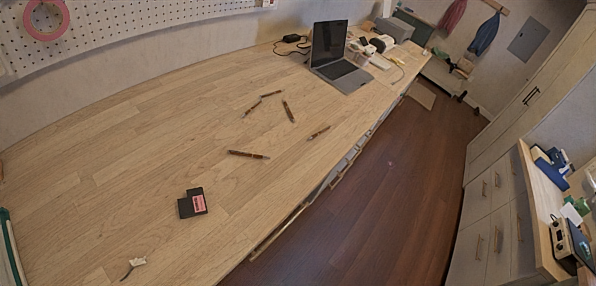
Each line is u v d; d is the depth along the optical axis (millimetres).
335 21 977
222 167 564
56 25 356
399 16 3204
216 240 440
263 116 727
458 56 3181
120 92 642
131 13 505
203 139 607
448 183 1867
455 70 3022
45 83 418
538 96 1326
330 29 977
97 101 590
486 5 2493
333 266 1168
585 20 929
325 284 1090
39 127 457
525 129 1330
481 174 1636
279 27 1111
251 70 895
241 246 446
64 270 293
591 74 789
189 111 663
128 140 536
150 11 548
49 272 276
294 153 655
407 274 1210
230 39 915
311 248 1215
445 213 1615
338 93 934
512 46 2505
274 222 502
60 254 307
